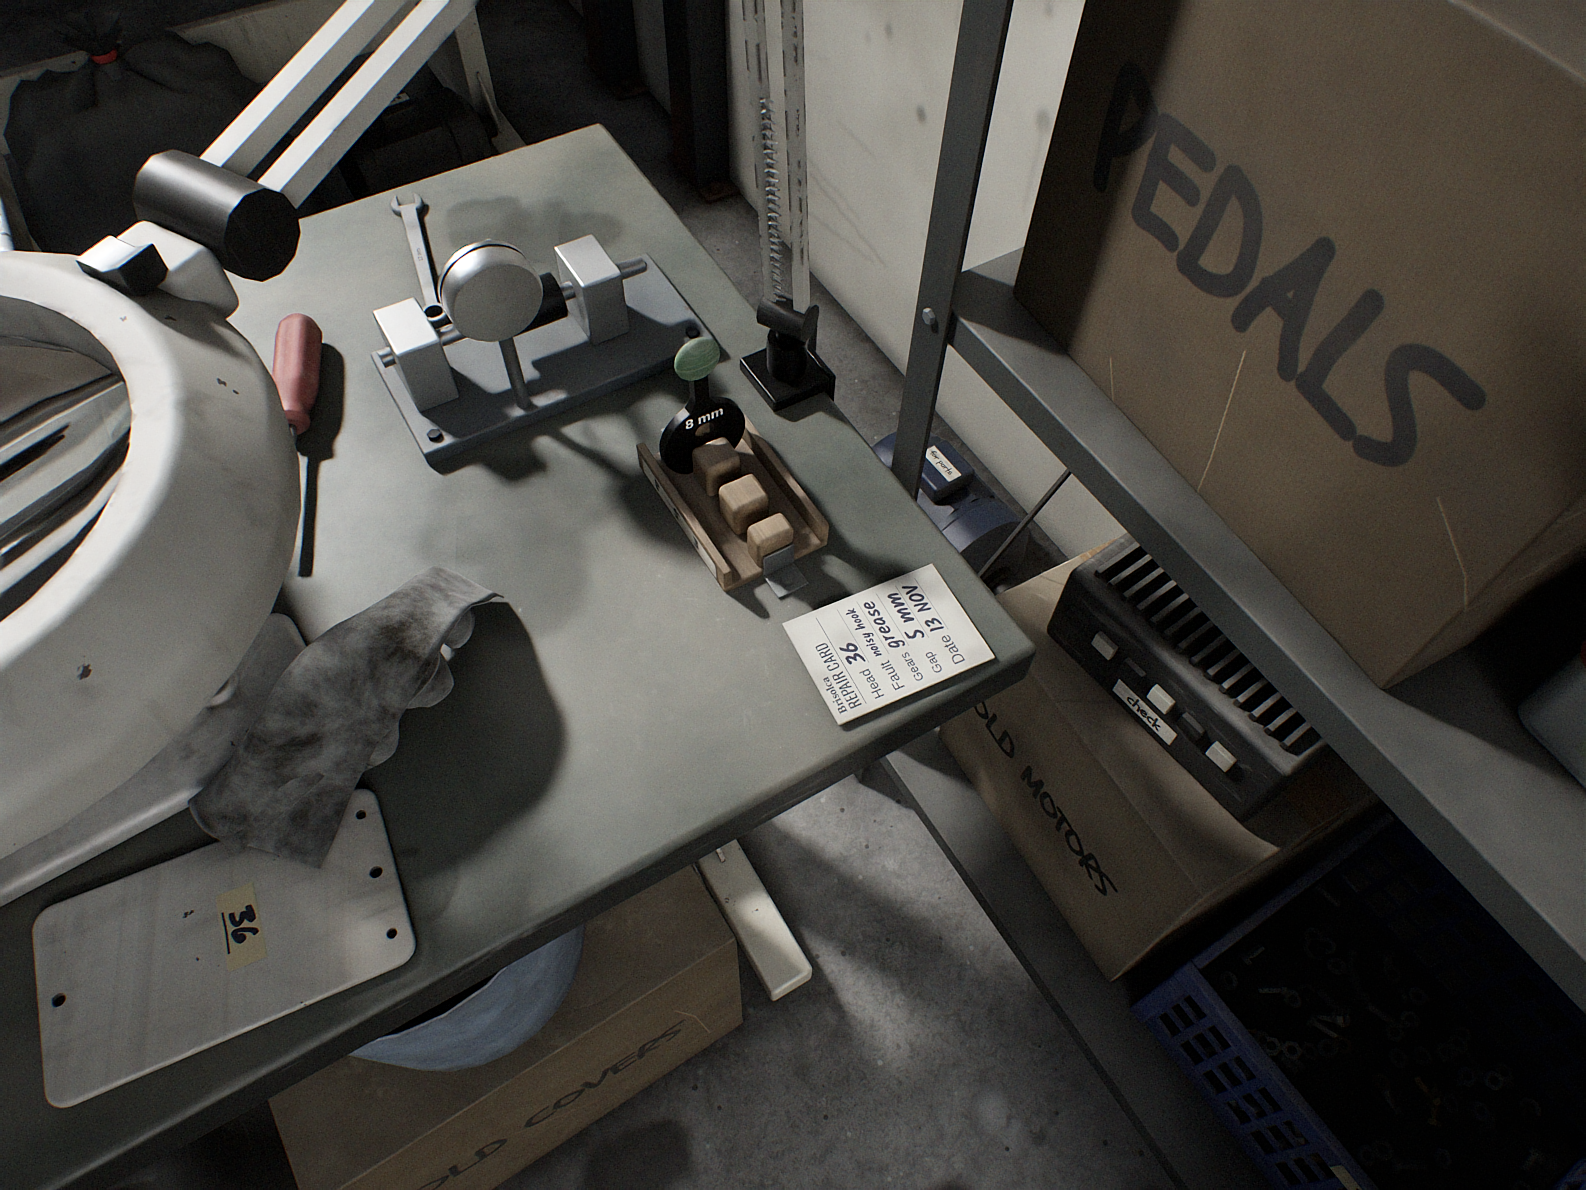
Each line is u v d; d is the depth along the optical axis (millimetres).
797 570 671
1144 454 677
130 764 232
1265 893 1217
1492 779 559
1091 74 601
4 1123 497
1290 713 871
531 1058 906
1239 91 516
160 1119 499
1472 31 409
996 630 651
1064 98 628
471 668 632
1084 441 683
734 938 964
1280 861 1036
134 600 228
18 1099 502
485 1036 795
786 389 742
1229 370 594
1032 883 1219
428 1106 885
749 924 1265
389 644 566
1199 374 616
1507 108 409
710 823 582
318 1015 525
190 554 237
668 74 1988
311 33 1933
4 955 538
